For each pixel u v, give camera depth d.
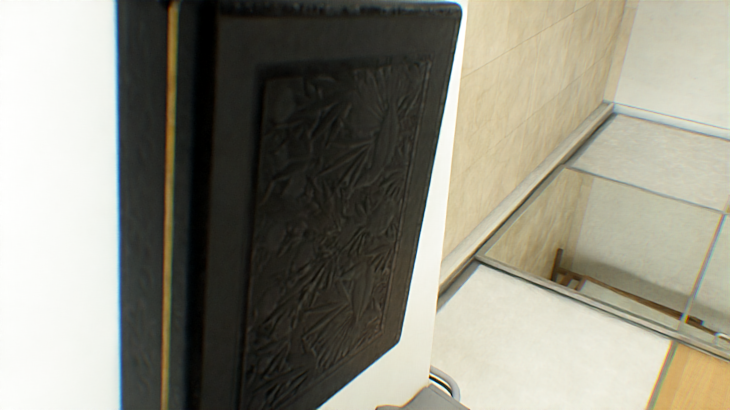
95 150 0.158
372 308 0.249
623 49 3.771
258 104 0.154
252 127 0.154
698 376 2.040
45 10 0.136
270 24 0.148
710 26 3.459
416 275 0.365
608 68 3.826
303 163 0.177
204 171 0.146
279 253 0.182
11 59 0.133
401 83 0.209
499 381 2.000
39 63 0.138
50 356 0.167
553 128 3.229
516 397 1.945
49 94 0.143
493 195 2.765
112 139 0.161
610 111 3.870
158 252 0.161
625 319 2.262
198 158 0.144
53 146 0.148
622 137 3.618
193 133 0.142
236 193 0.158
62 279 0.162
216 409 0.181
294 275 0.192
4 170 0.140
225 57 0.139
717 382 2.020
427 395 0.431
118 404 0.194
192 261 0.155
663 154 3.440
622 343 2.163
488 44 2.174
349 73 0.182
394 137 0.217
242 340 0.181
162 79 0.144
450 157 0.350
